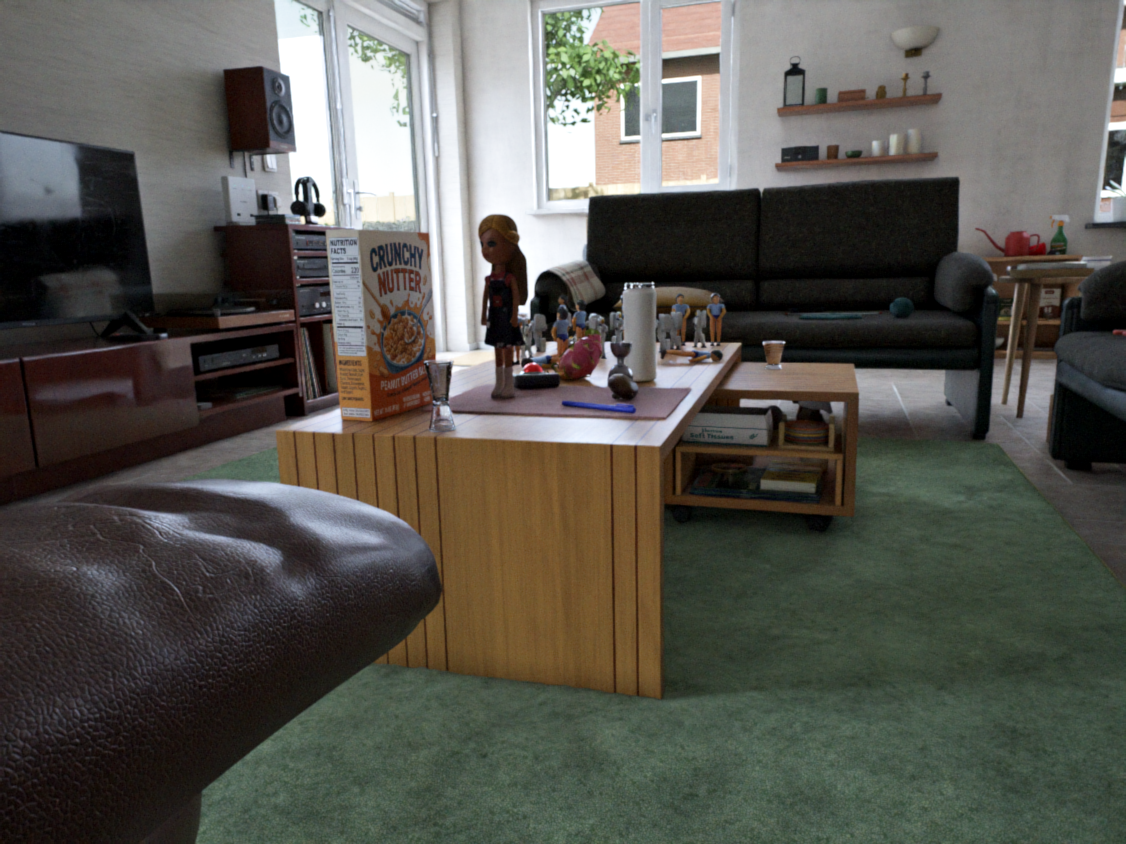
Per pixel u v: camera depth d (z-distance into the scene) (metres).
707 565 1.659
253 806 0.957
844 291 3.266
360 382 1.312
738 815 0.923
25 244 2.478
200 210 3.392
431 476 1.208
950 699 1.153
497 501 1.185
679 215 3.468
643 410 1.338
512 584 1.203
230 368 3.030
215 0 3.448
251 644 0.248
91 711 0.196
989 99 4.783
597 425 1.246
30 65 2.688
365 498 1.247
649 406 1.373
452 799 0.962
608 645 1.177
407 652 1.277
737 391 1.805
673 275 3.515
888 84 4.921
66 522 0.257
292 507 0.307
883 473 2.320
